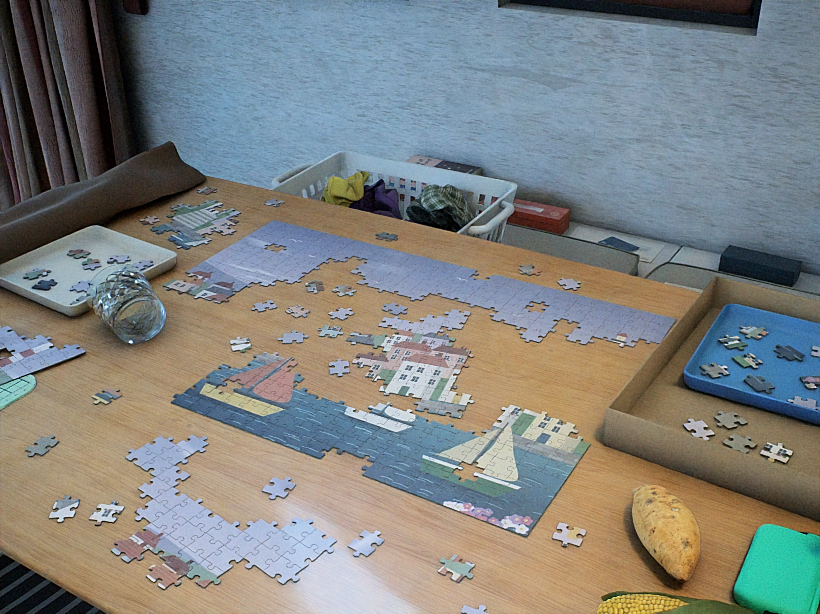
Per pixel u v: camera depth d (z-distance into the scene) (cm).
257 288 138.1
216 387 115.8
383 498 97.7
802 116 199.3
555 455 102.9
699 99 209.4
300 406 111.8
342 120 265.7
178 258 147.2
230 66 279.7
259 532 93.4
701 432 105.3
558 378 116.2
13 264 143.2
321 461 103.1
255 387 115.5
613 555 90.0
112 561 90.6
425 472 100.8
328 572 88.8
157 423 109.8
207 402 112.9
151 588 87.5
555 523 94.0
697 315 124.5
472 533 93.0
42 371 119.9
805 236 209.7
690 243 225.1
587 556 90.0
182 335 126.9
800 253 211.9
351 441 105.8
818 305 121.6
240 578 88.4
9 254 142.3
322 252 147.6
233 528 94.0
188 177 171.5
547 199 241.0
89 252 148.3
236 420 109.6
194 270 143.1
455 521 94.5
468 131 245.0
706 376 114.7
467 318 129.1
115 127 300.9
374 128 260.9
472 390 114.3
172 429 108.7
